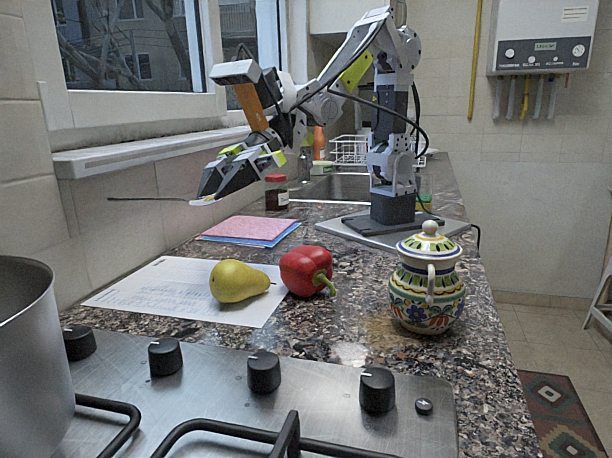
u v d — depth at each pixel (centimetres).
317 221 103.2
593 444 146.8
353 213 105.3
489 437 36.6
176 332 54.4
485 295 63.0
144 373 45.3
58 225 58.9
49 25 61.0
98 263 66.7
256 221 100.9
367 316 57.5
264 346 50.9
